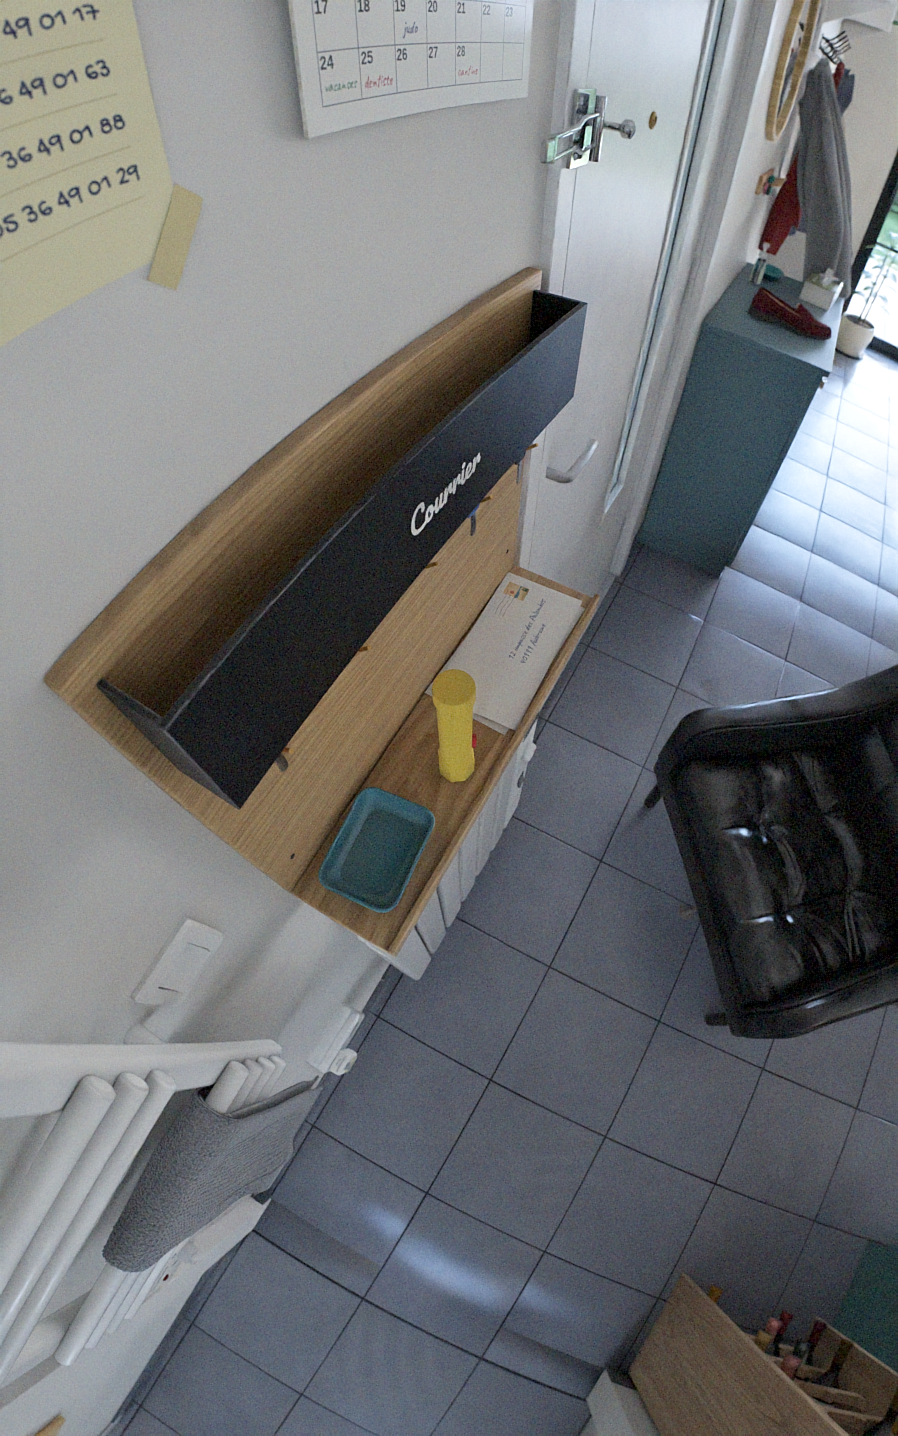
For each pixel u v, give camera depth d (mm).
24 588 203
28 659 219
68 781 271
